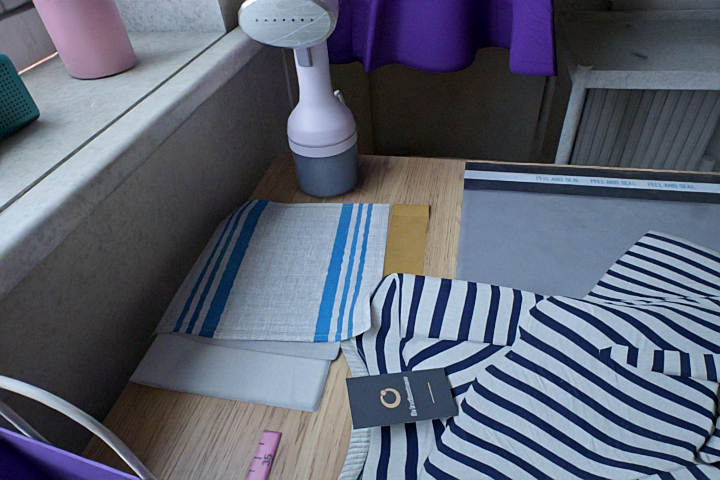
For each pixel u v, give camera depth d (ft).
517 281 1.680
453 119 5.362
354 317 1.551
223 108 2.174
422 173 2.255
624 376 1.315
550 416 1.252
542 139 4.925
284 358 1.496
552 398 1.289
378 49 2.739
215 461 1.264
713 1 3.929
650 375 1.311
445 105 5.271
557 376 1.333
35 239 1.099
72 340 1.418
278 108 2.801
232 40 2.035
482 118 5.280
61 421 1.403
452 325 1.427
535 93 4.971
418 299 1.492
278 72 2.756
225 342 1.556
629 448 1.164
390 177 2.248
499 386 1.327
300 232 1.961
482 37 2.909
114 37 1.753
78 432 1.472
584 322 1.375
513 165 2.250
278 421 1.339
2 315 1.190
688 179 2.068
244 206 2.073
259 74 2.512
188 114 1.657
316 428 1.315
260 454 1.263
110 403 1.603
